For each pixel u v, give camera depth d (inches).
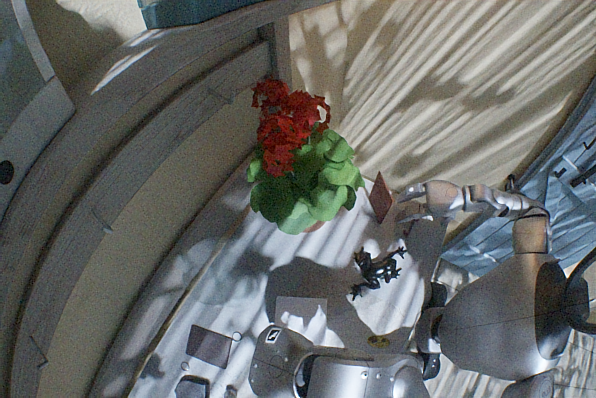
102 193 8.21
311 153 13.25
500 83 19.64
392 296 18.33
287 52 15.49
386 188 18.68
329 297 18.37
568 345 33.61
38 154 2.47
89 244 8.11
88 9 3.58
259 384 7.06
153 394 12.69
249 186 21.65
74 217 6.89
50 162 2.54
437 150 34.09
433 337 19.18
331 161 15.25
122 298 12.60
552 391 4.46
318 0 7.89
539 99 17.08
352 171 15.45
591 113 10.92
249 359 15.62
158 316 15.59
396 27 22.12
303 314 16.20
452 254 49.55
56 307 6.04
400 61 25.91
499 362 8.32
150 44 4.82
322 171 14.76
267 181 14.70
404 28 21.69
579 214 19.89
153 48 4.48
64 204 6.89
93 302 9.87
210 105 12.69
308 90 25.51
